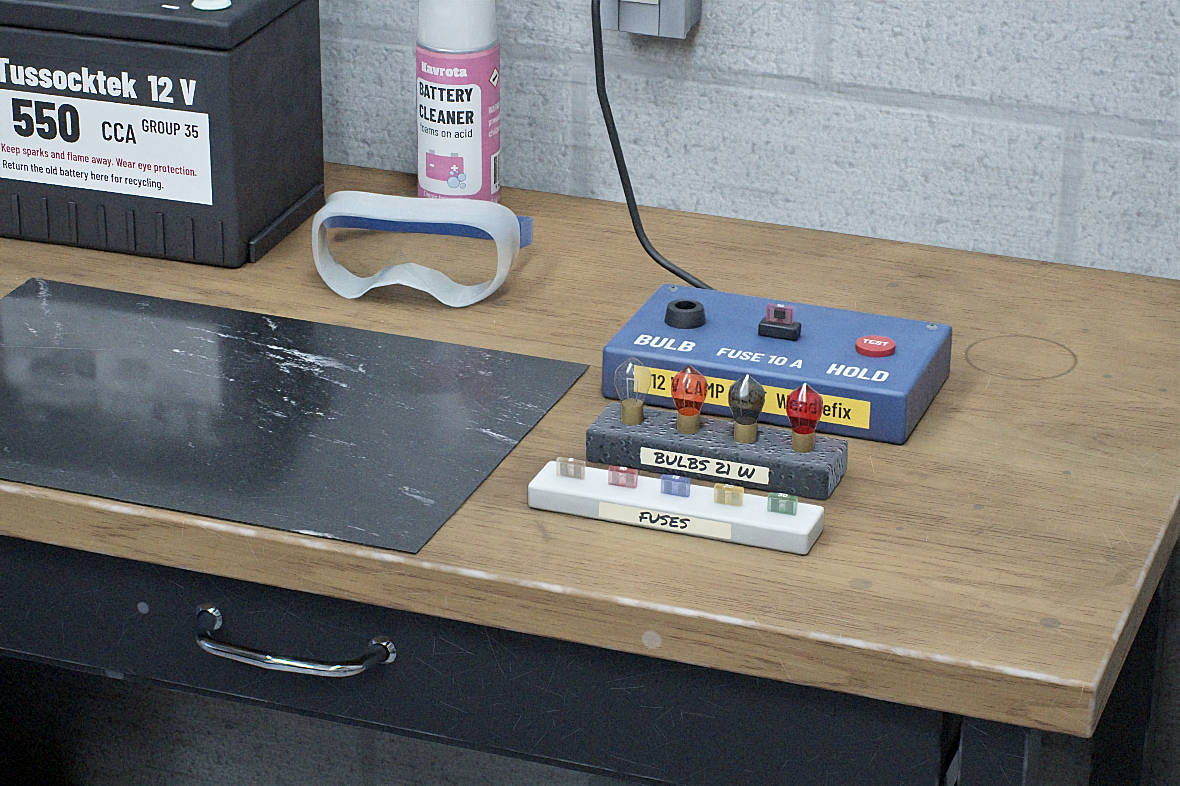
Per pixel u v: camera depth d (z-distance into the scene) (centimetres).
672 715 197.2
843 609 187.5
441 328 226.8
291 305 230.6
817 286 234.9
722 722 196.1
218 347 222.8
